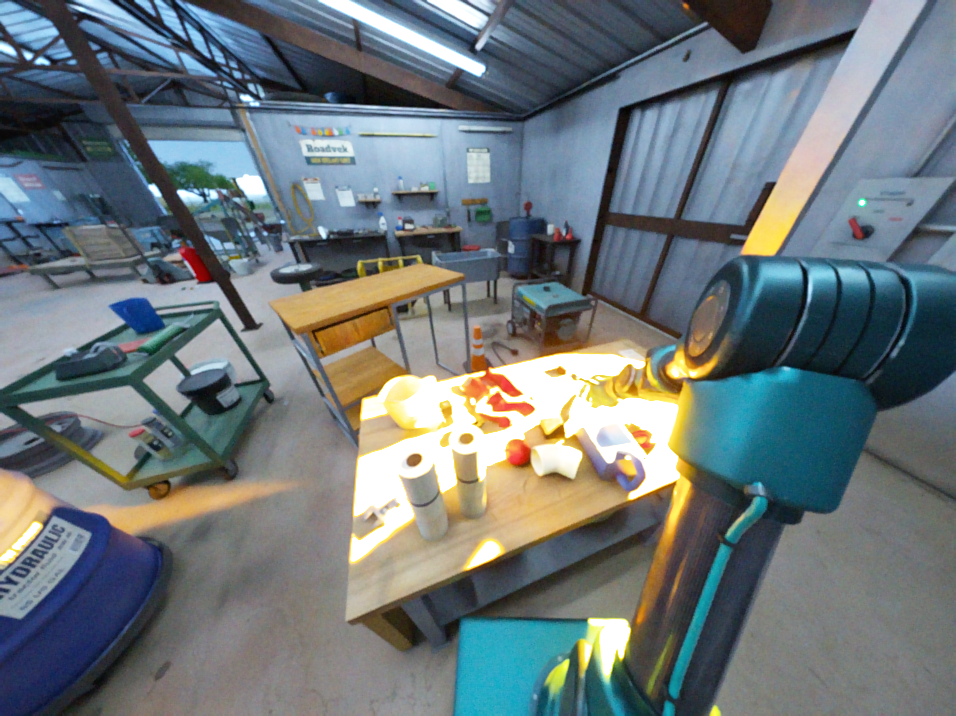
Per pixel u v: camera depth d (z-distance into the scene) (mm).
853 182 1479
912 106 1277
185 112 8323
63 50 5957
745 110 1957
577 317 2546
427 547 531
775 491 167
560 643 453
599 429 768
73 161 8196
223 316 1723
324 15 3018
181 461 1468
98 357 1125
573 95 3202
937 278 144
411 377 797
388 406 722
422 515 473
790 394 164
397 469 411
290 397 2195
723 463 184
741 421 178
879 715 839
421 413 777
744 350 173
